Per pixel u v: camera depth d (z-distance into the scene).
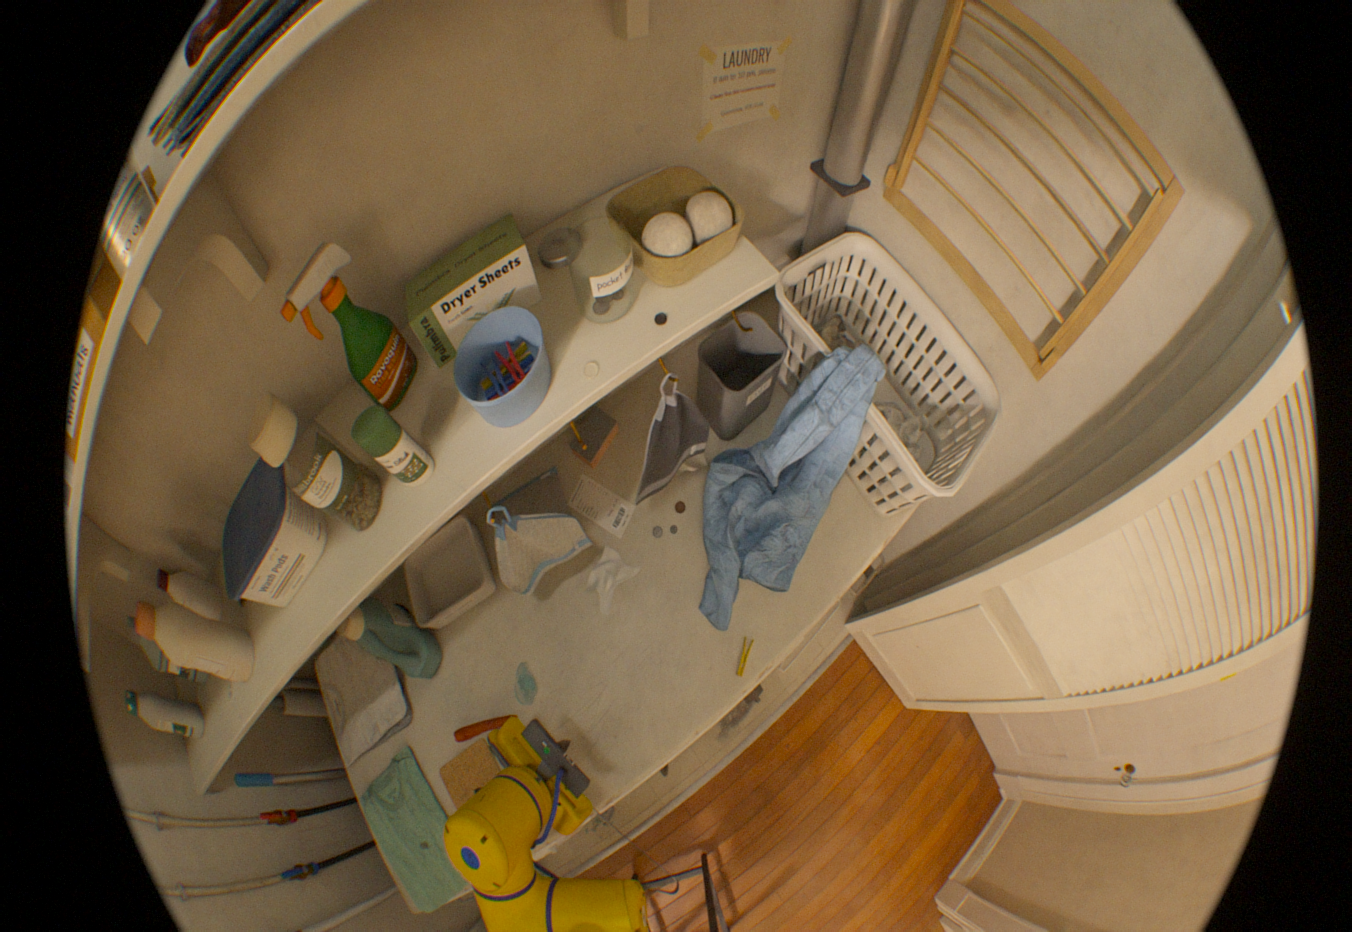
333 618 0.356
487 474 0.423
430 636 0.762
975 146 0.522
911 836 1.380
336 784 0.721
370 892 0.581
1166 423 0.317
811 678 1.634
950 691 1.184
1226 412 0.137
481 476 0.421
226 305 0.214
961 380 0.871
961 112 0.501
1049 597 0.638
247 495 0.292
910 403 1.003
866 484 0.886
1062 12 0.169
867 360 0.695
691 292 0.508
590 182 0.550
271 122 0.144
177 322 0.140
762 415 0.992
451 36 0.251
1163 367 0.324
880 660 1.561
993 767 1.456
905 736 1.543
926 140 0.614
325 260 0.266
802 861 1.371
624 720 0.767
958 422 0.940
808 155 0.792
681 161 0.625
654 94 0.488
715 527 0.854
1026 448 0.754
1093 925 0.360
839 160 0.743
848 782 1.486
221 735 0.252
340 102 0.207
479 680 0.773
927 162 0.645
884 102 0.640
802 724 1.574
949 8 0.355
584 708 0.771
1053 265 0.499
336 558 0.380
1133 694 0.427
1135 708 0.585
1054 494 0.673
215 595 0.312
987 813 1.375
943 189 0.650
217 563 0.349
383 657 0.593
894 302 0.903
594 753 0.742
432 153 0.348
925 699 1.394
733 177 0.727
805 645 1.677
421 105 0.291
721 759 1.523
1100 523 0.446
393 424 0.336
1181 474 0.251
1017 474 0.810
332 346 0.406
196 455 0.248
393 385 0.424
